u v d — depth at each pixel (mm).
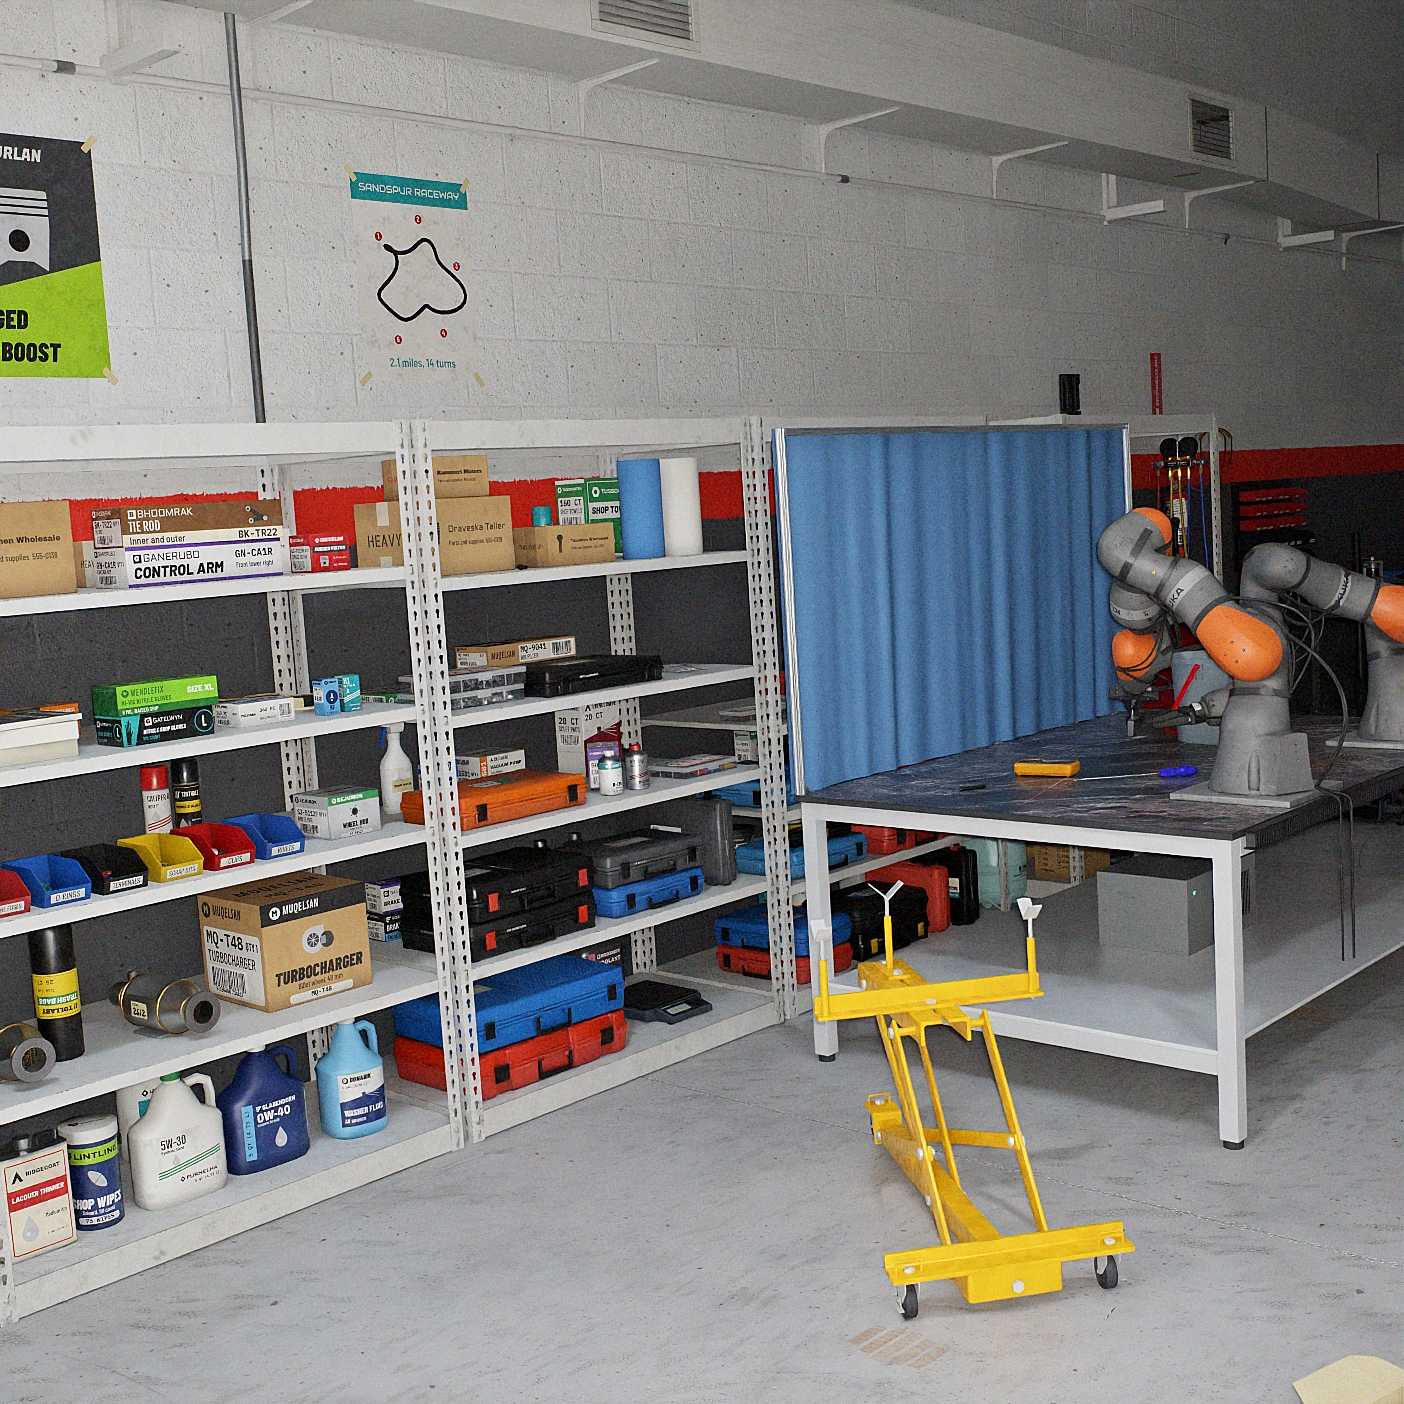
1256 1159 4037
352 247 4910
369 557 4590
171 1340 3458
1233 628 4329
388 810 4807
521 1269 3695
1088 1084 4616
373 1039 4412
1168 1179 3956
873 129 6501
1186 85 7537
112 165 4374
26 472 4162
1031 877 6761
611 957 5419
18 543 3671
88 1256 3708
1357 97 9818
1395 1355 3103
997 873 6557
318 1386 3238
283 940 4164
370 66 4933
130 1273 3767
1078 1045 4355
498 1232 3894
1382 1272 3428
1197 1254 3563
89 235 4335
